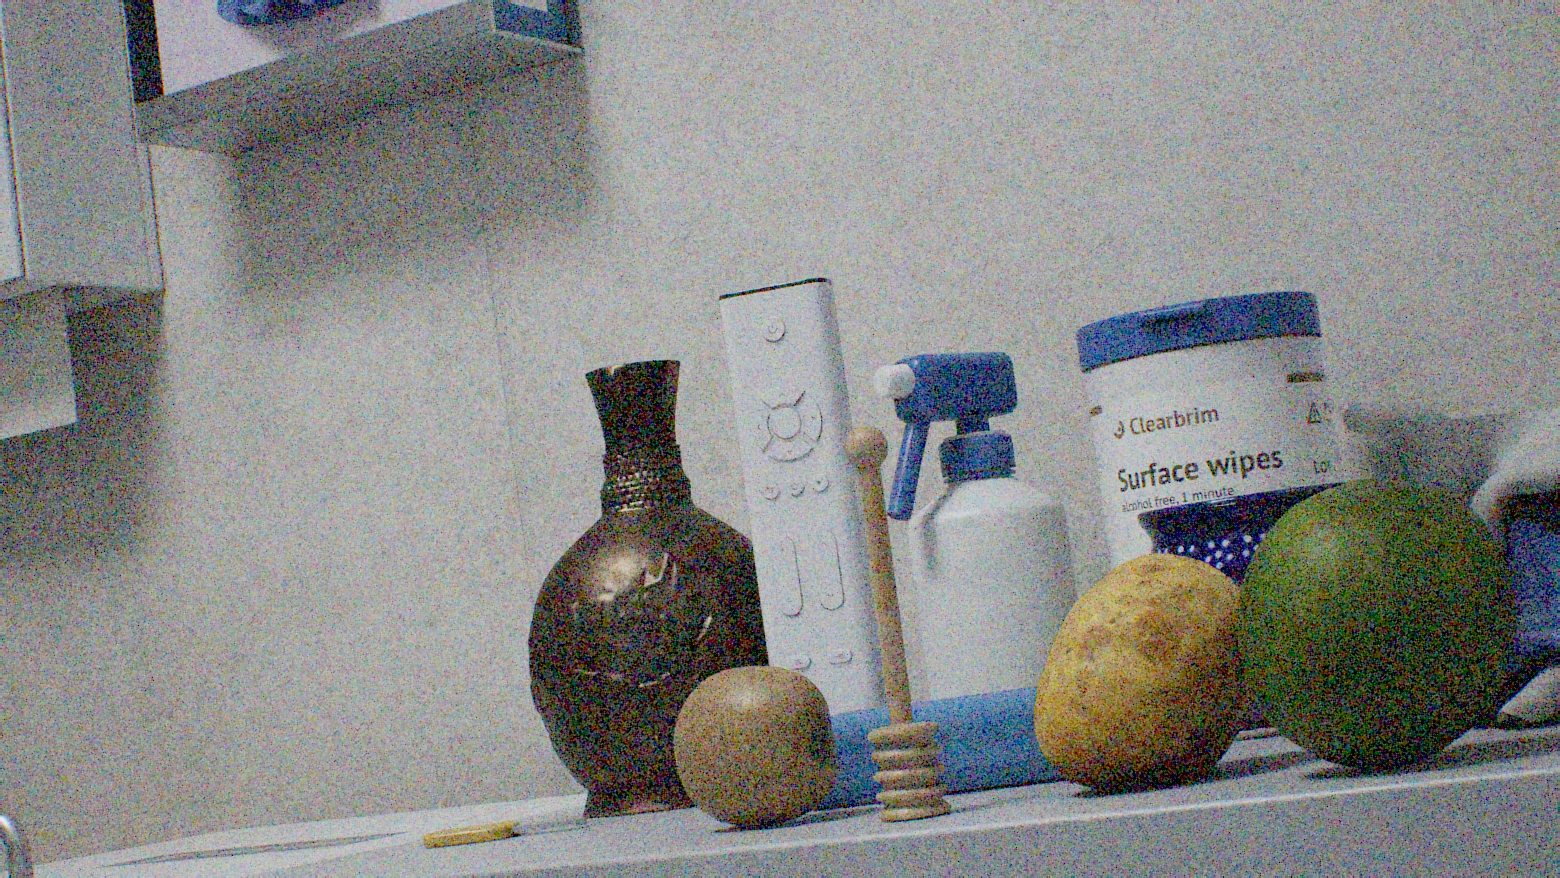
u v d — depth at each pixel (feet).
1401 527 2.070
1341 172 3.959
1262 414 3.528
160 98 4.819
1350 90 3.949
